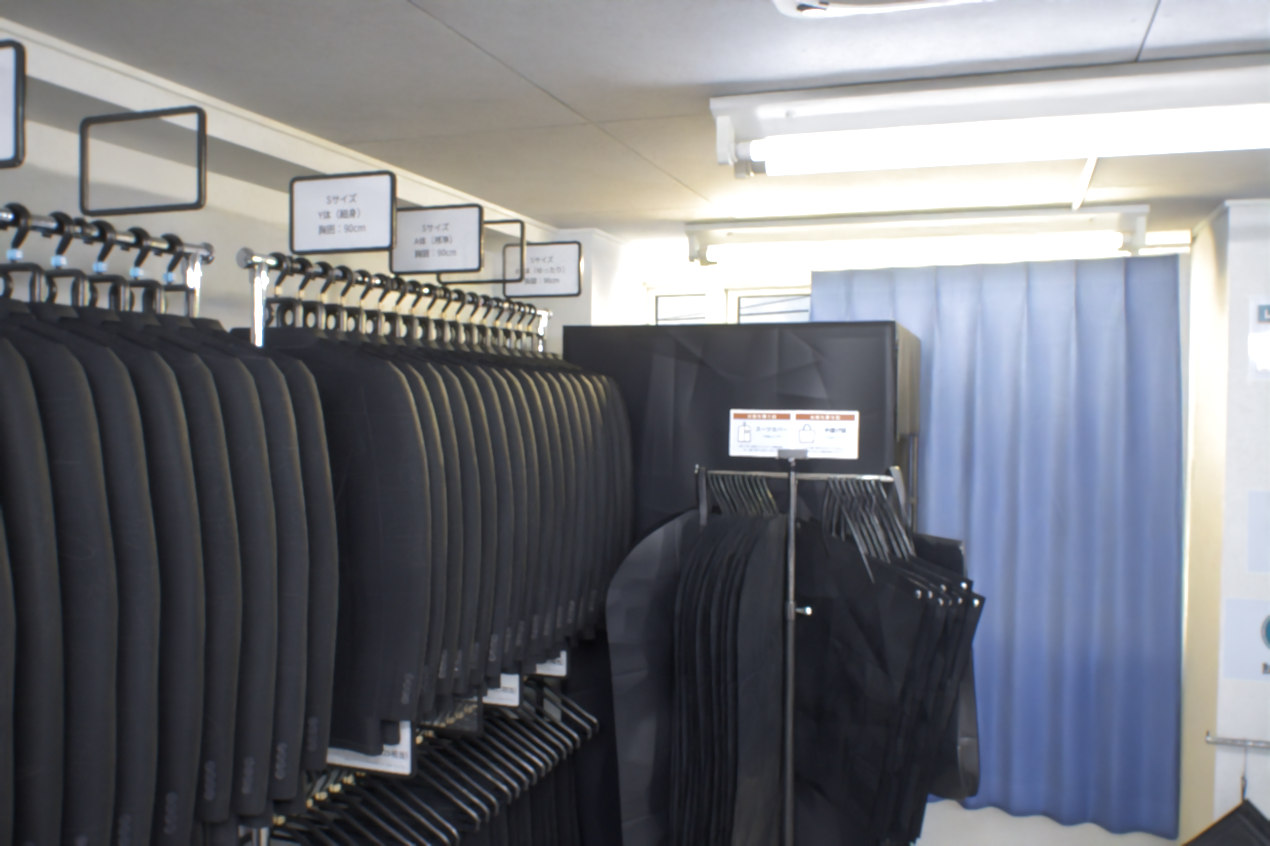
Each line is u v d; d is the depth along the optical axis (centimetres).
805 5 134.0
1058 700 351.0
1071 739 347.7
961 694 235.5
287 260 194.1
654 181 262.8
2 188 176.4
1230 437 281.0
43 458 116.9
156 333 155.1
